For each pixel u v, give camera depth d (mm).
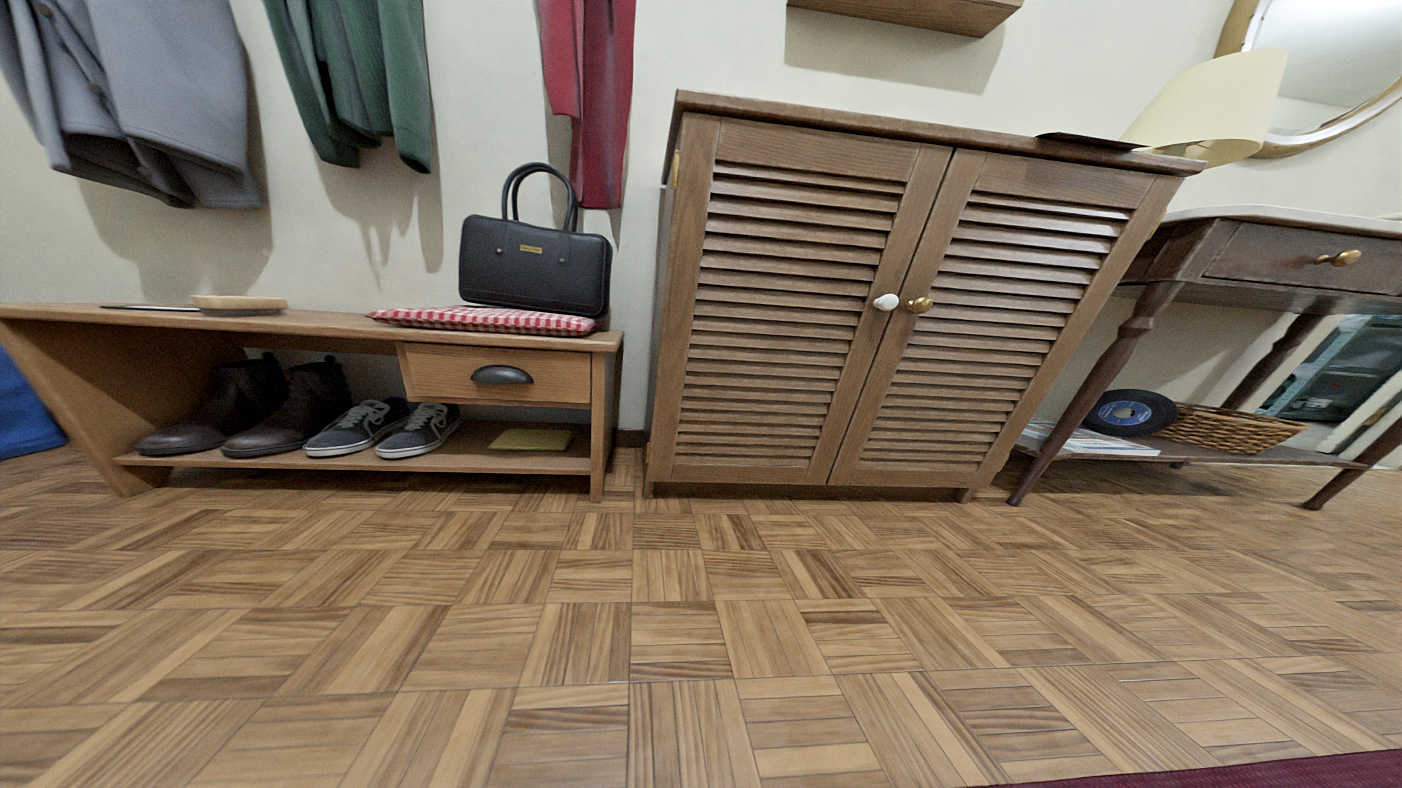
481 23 650
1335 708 435
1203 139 633
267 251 786
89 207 728
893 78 732
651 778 325
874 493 878
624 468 939
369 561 558
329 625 448
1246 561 725
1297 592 642
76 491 679
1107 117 792
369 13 559
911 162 520
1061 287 632
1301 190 895
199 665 392
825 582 583
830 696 407
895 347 652
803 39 694
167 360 714
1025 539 746
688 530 694
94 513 621
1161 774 353
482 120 712
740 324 617
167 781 300
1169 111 661
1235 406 1124
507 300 729
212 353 789
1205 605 593
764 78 716
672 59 692
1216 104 624
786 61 707
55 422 836
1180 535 806
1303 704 437
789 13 675
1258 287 657
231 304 556
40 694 355
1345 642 537
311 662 403
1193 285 672
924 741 369
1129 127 724
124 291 800
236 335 824
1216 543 784
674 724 368
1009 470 1116
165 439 656
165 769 308
